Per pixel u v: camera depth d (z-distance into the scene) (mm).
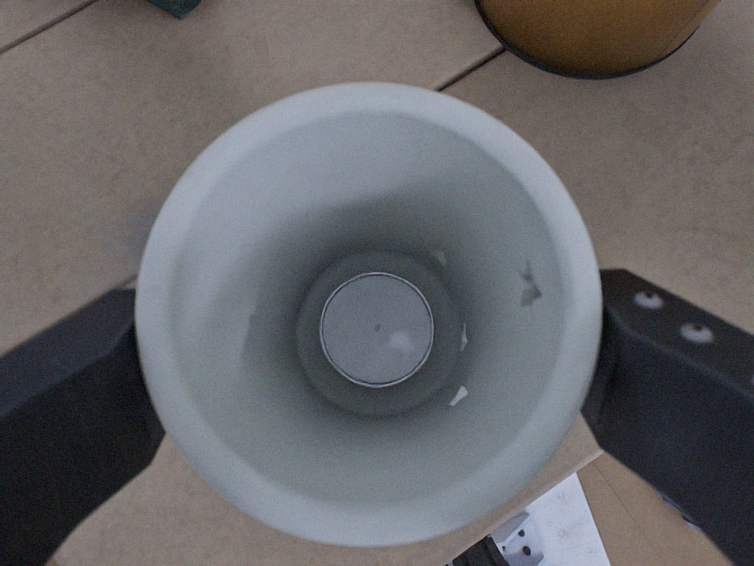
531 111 199
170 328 83
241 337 118
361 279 167
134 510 175
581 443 175
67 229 196
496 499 75
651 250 187
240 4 213
